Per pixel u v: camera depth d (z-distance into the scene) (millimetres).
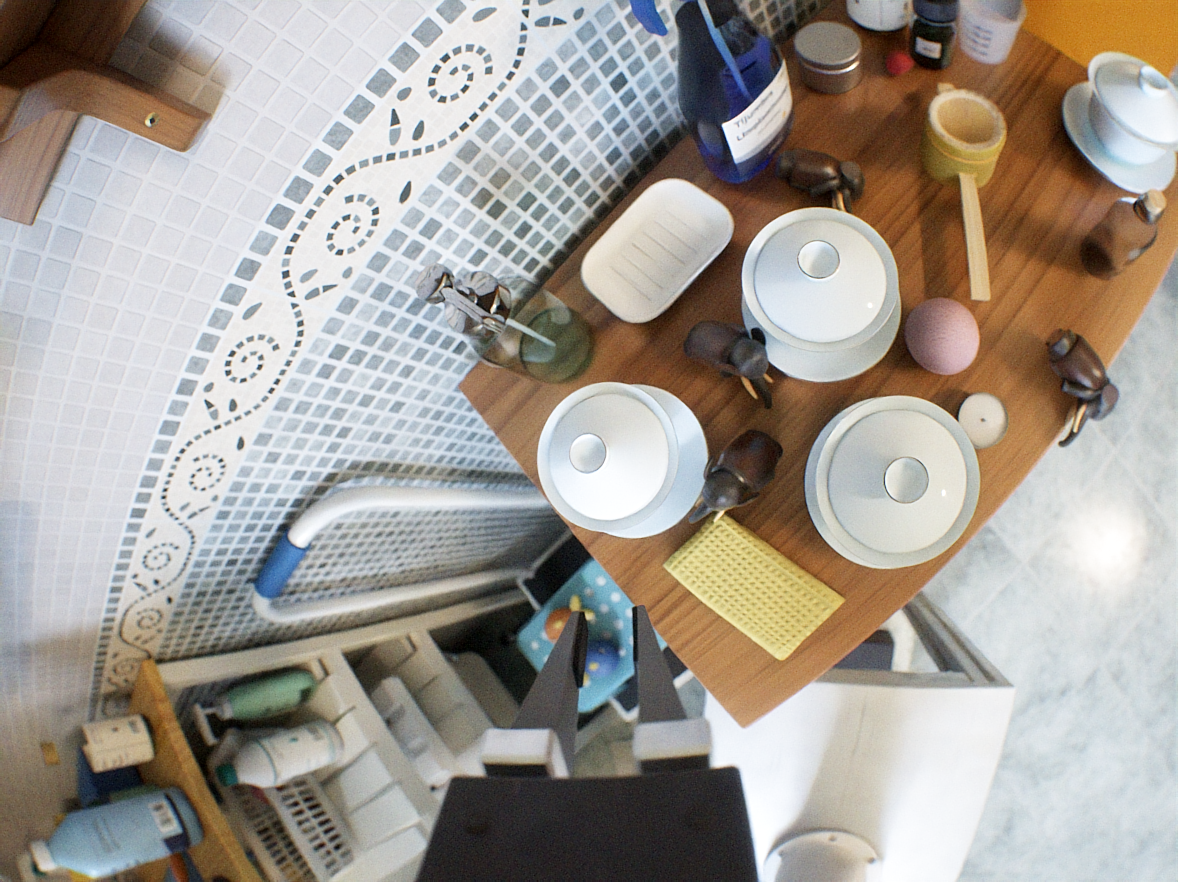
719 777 96
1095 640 728
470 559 937
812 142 367
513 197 391
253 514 456
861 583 325
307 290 331
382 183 307
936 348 281
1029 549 838
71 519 291
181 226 231
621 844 83
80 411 251
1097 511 769
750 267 316
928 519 248
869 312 279
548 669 154
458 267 413
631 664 806
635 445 328
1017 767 759
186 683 506
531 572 1109
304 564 583
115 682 457
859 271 277
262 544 498
